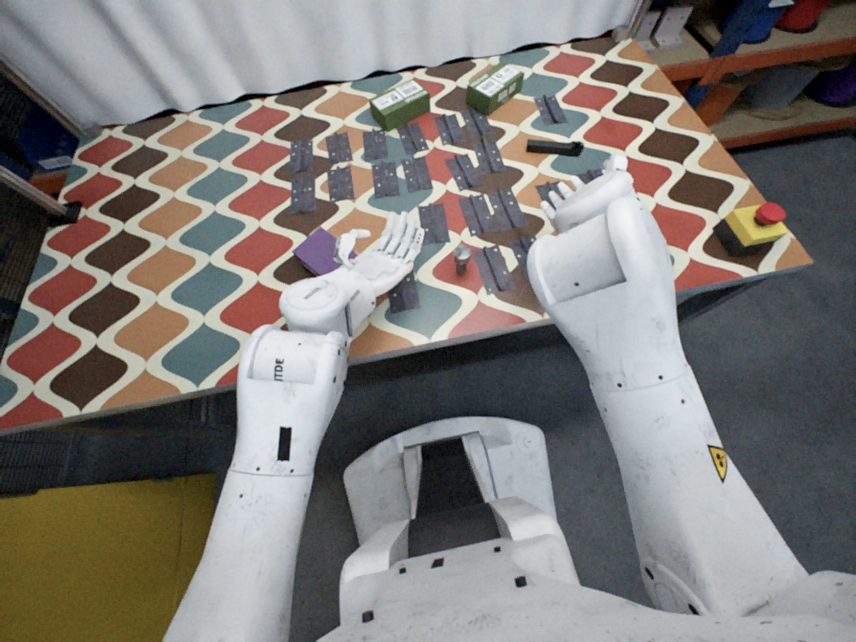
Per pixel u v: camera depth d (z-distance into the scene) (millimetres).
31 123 1067
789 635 70
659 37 1177
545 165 716
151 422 836
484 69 864
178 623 248
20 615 601
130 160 798
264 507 280
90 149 824
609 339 263
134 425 782
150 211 725
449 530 383
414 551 366
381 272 485
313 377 330
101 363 584
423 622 130
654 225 271
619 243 240
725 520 234
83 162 805
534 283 299
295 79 864
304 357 333
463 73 862
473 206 673
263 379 331
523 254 626
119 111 825
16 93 1196
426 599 161
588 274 268
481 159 732
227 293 629
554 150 716
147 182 763
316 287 394
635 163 705
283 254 658
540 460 822
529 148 724
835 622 71
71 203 733
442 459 727
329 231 675
